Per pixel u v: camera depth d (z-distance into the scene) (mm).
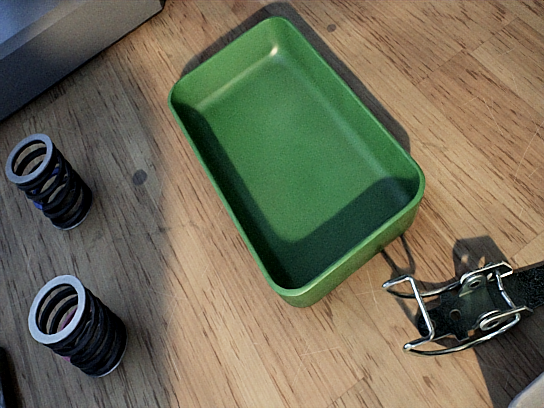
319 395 270
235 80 380
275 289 271
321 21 399
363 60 370
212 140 363
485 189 302
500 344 261
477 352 262
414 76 353
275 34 376
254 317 299
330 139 340
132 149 383
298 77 371
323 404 268
